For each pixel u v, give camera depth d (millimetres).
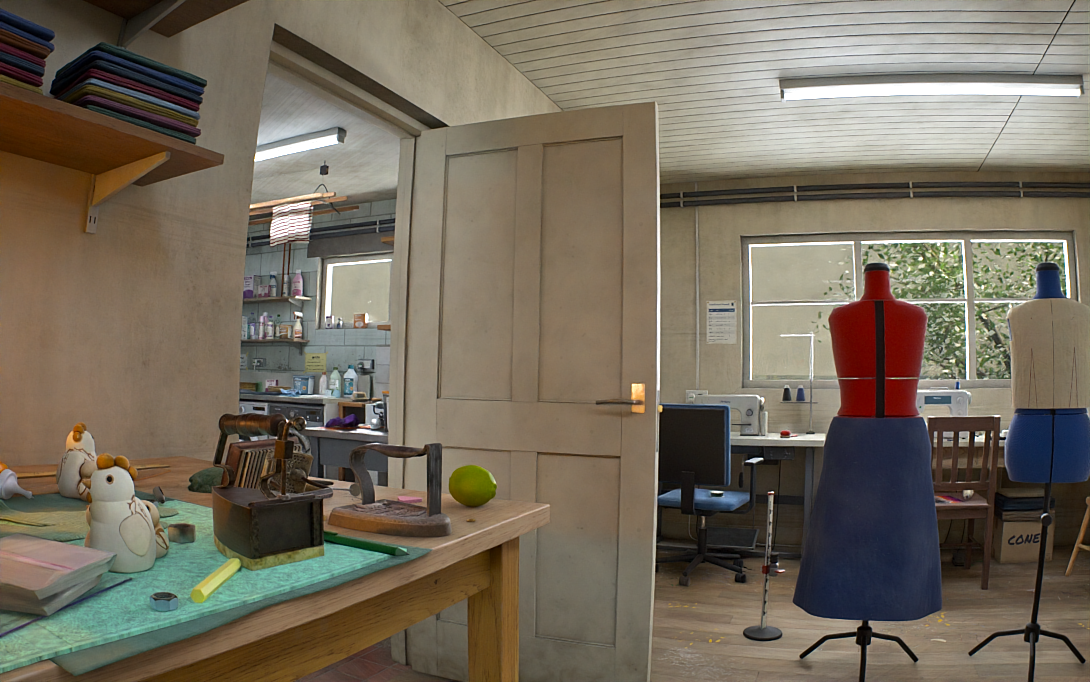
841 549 2187
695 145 4104
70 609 422
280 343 6286
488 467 2340
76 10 1117
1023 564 3426
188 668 495
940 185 4171
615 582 2159
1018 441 2085
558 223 2309
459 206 2446
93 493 535
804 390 4502
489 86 2855
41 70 860
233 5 1250
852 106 3310
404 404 2509
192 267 1487
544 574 2244
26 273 1075
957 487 3197
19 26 821
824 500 2295
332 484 1165
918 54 2634
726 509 3579
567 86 3293
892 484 2170
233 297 1610
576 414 2229
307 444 5224
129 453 1308
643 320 2172
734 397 4327
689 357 4821
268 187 5401
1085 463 1935
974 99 3000
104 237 1252
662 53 2894
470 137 2436
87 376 1215
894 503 2149
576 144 2305
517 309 2325
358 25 2030
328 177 5180
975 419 3161
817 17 2453
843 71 2915
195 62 1450
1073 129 3127
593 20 2620
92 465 837
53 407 1133
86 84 967
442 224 2453
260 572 601
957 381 3778
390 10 2184
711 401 4381
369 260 6013
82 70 983
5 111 828
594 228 2264
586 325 2251
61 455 1144
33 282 1091
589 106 3547
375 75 2128
